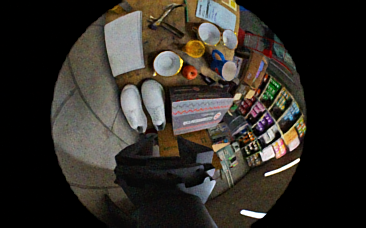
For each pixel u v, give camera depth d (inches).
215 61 9.04
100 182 2.47
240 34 13.96
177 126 14.86
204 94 11.46
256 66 18.05
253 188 20.03
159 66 9.08
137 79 10.21
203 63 10.39
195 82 13.46
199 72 11.80
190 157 2.80
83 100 2.76
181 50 8.15
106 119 7.05
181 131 17.00
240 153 79.82
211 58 9.60
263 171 28.59
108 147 6.41
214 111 13.76
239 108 82.64
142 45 6.09
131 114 11.24
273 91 25.50
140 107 13.68
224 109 14.09
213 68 9.99
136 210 3.96
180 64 8.32
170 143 17.71
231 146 88.41
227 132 104.98
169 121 21.63
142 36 4.90
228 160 75.02
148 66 9.11
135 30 3.39
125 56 5.96
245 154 77.28
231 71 8.81
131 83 10.35
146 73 9.94
